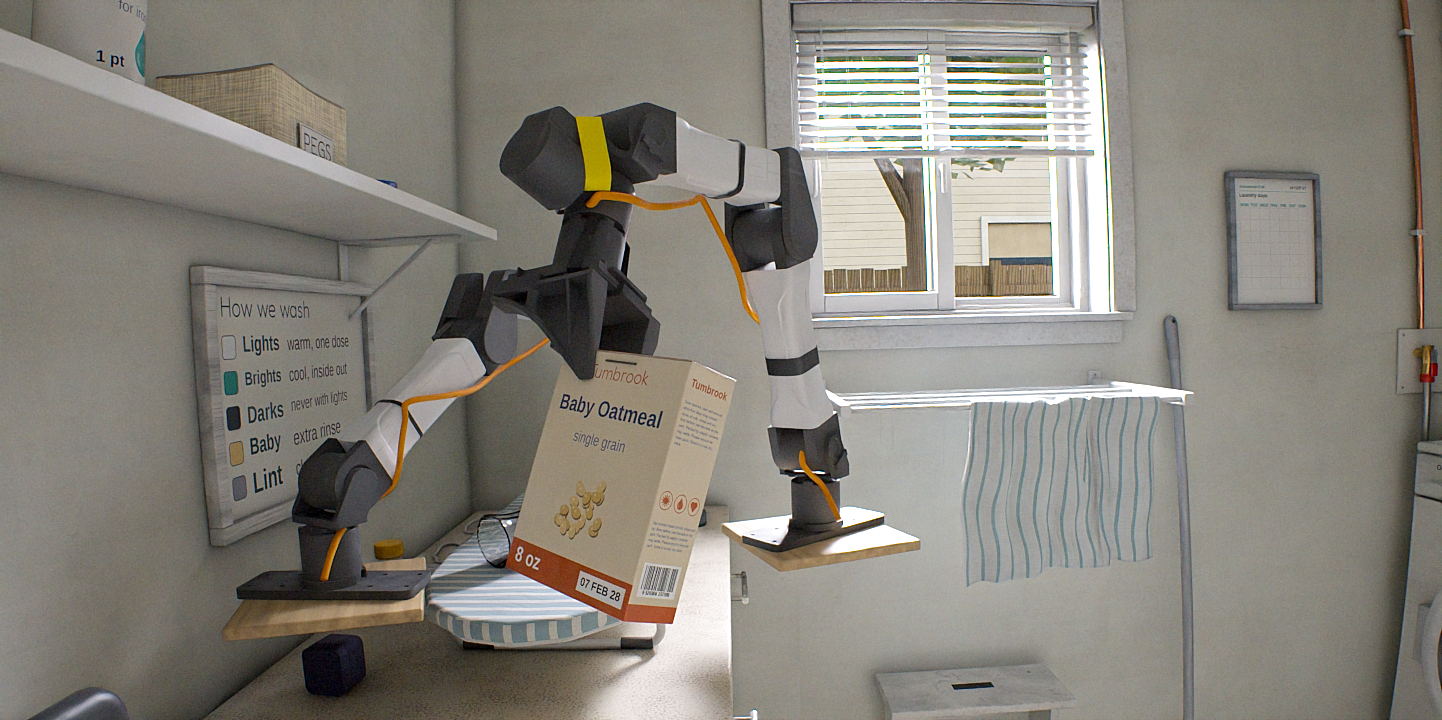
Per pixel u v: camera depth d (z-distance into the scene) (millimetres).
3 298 536
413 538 1376
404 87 1371
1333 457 1679
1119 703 1728
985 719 1735
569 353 565
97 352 643
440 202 1563
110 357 659
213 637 791
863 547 906
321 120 745
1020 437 1315
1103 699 1728
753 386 1689
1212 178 1639
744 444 1698
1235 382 1671
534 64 1647
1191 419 1679
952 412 1686
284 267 974
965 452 1691
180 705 725
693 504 511
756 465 1701
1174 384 1633
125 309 680
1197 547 1699
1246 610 1708
